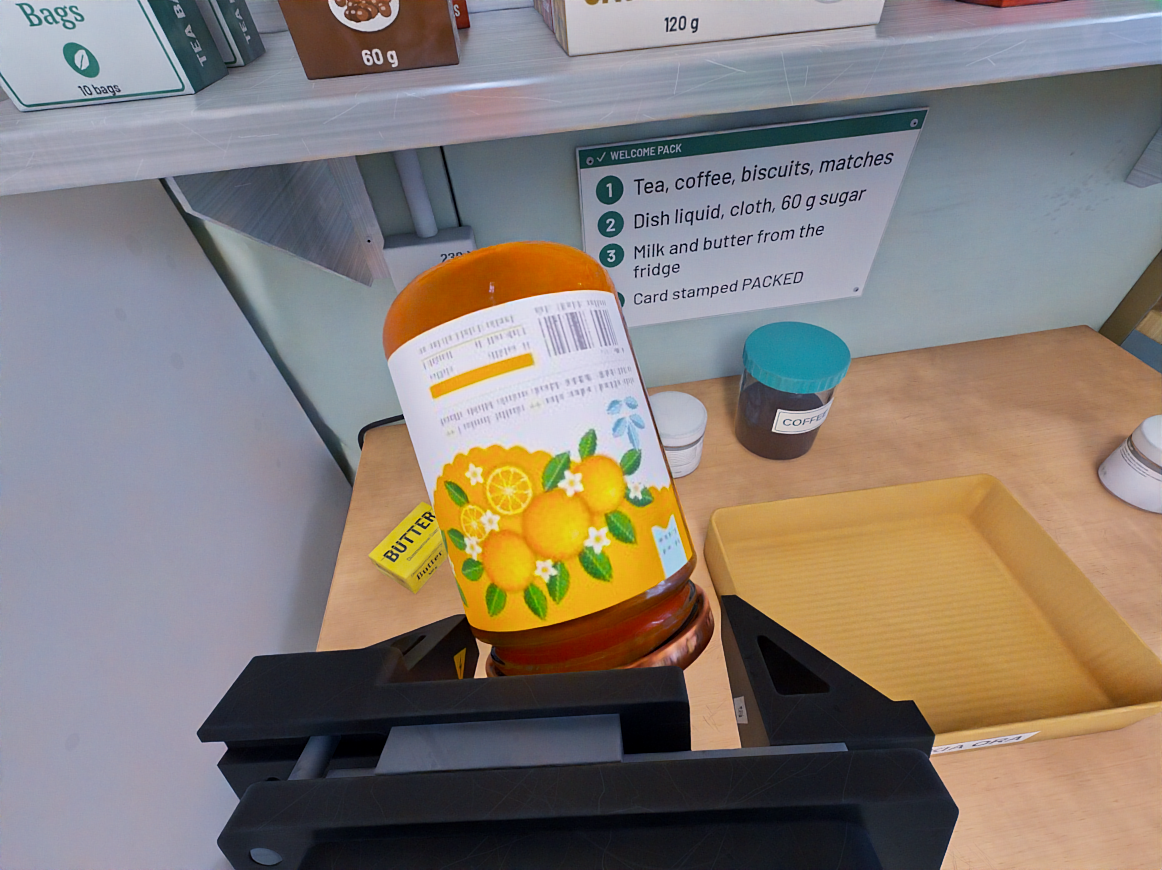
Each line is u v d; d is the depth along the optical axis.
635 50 0.235
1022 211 0.582
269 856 0.076
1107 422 0.589
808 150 0.492
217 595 0.401
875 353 0.704
